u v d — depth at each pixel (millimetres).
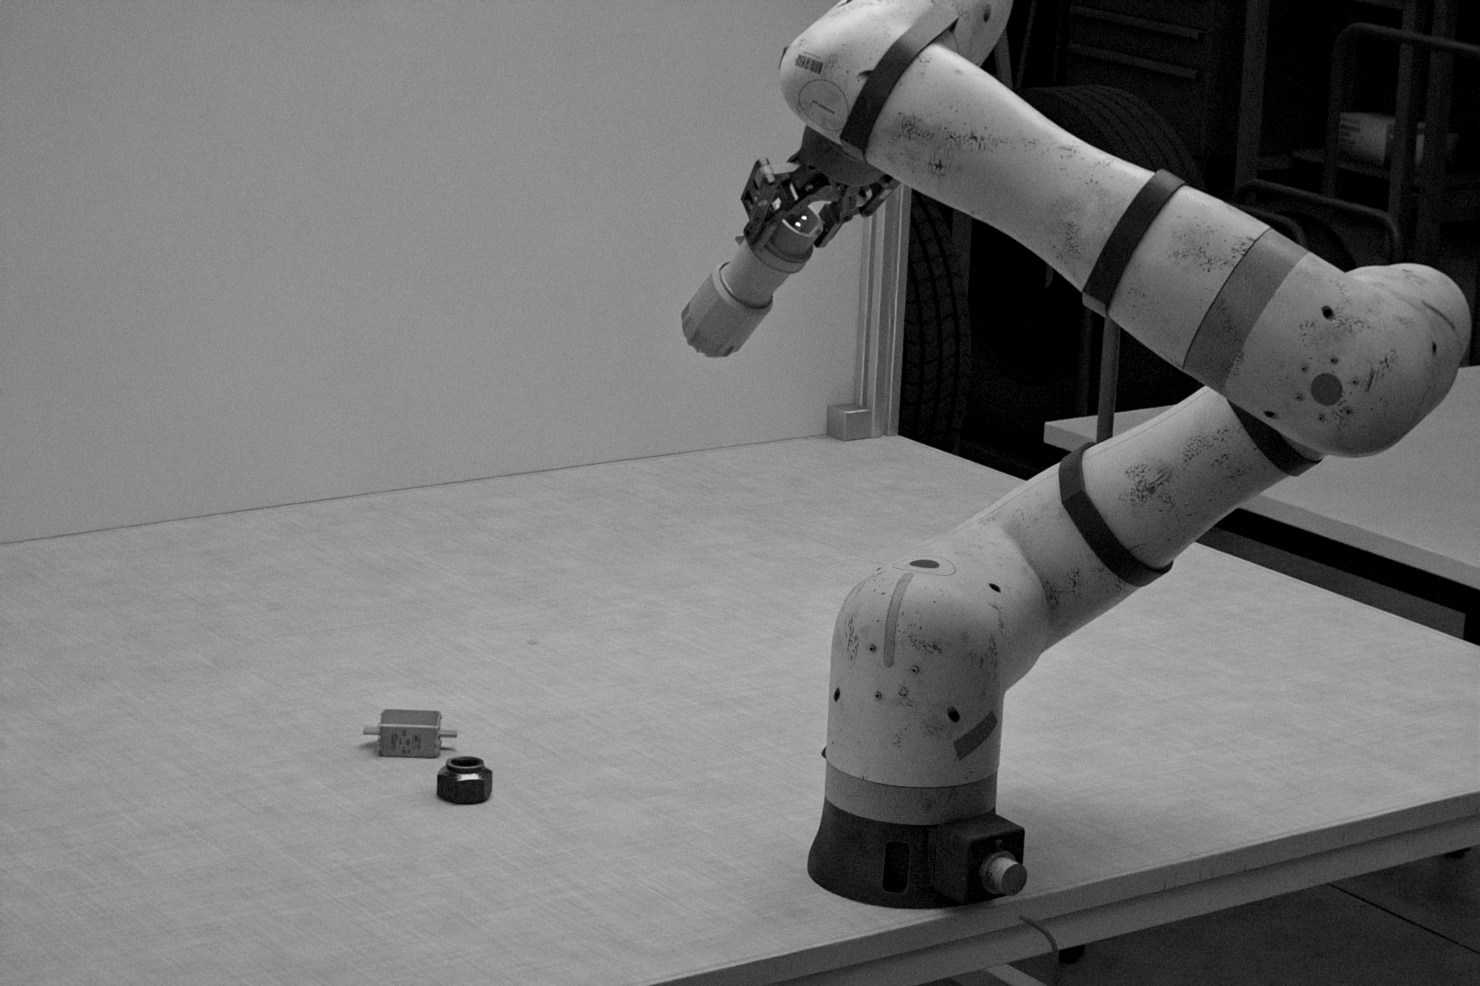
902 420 6096
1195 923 4878
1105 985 4646
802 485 3911
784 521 3759
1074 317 6633
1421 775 3051
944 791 2672
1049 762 3036
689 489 3870
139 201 3519
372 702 3101
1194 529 2758
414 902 2646
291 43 3572
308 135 3616
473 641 3290
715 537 3684
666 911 2656
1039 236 2533
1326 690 3276
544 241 3832
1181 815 2921
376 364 3747
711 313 2952
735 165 3958
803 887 2719
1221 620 3482
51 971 2476
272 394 3680
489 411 3852
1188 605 3527
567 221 3843
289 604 3377
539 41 3754
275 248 3632
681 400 4006
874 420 4133
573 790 2906
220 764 2923
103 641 3235
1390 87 10613
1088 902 2763
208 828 2775
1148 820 2905
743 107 3942
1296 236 6757
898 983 2677
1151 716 3173
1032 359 6783
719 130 3931
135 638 3248
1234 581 3622
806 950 2598
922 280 6070
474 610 3387
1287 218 6782
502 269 3810
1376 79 10653
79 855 2701
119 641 3237
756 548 3650
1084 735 3111
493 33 3716
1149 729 3137
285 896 2643
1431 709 3236
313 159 3628
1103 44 10906
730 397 4047
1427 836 3009
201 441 3644
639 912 2651
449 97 3707
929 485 3939
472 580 3486
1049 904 2737
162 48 3484
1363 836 2942
